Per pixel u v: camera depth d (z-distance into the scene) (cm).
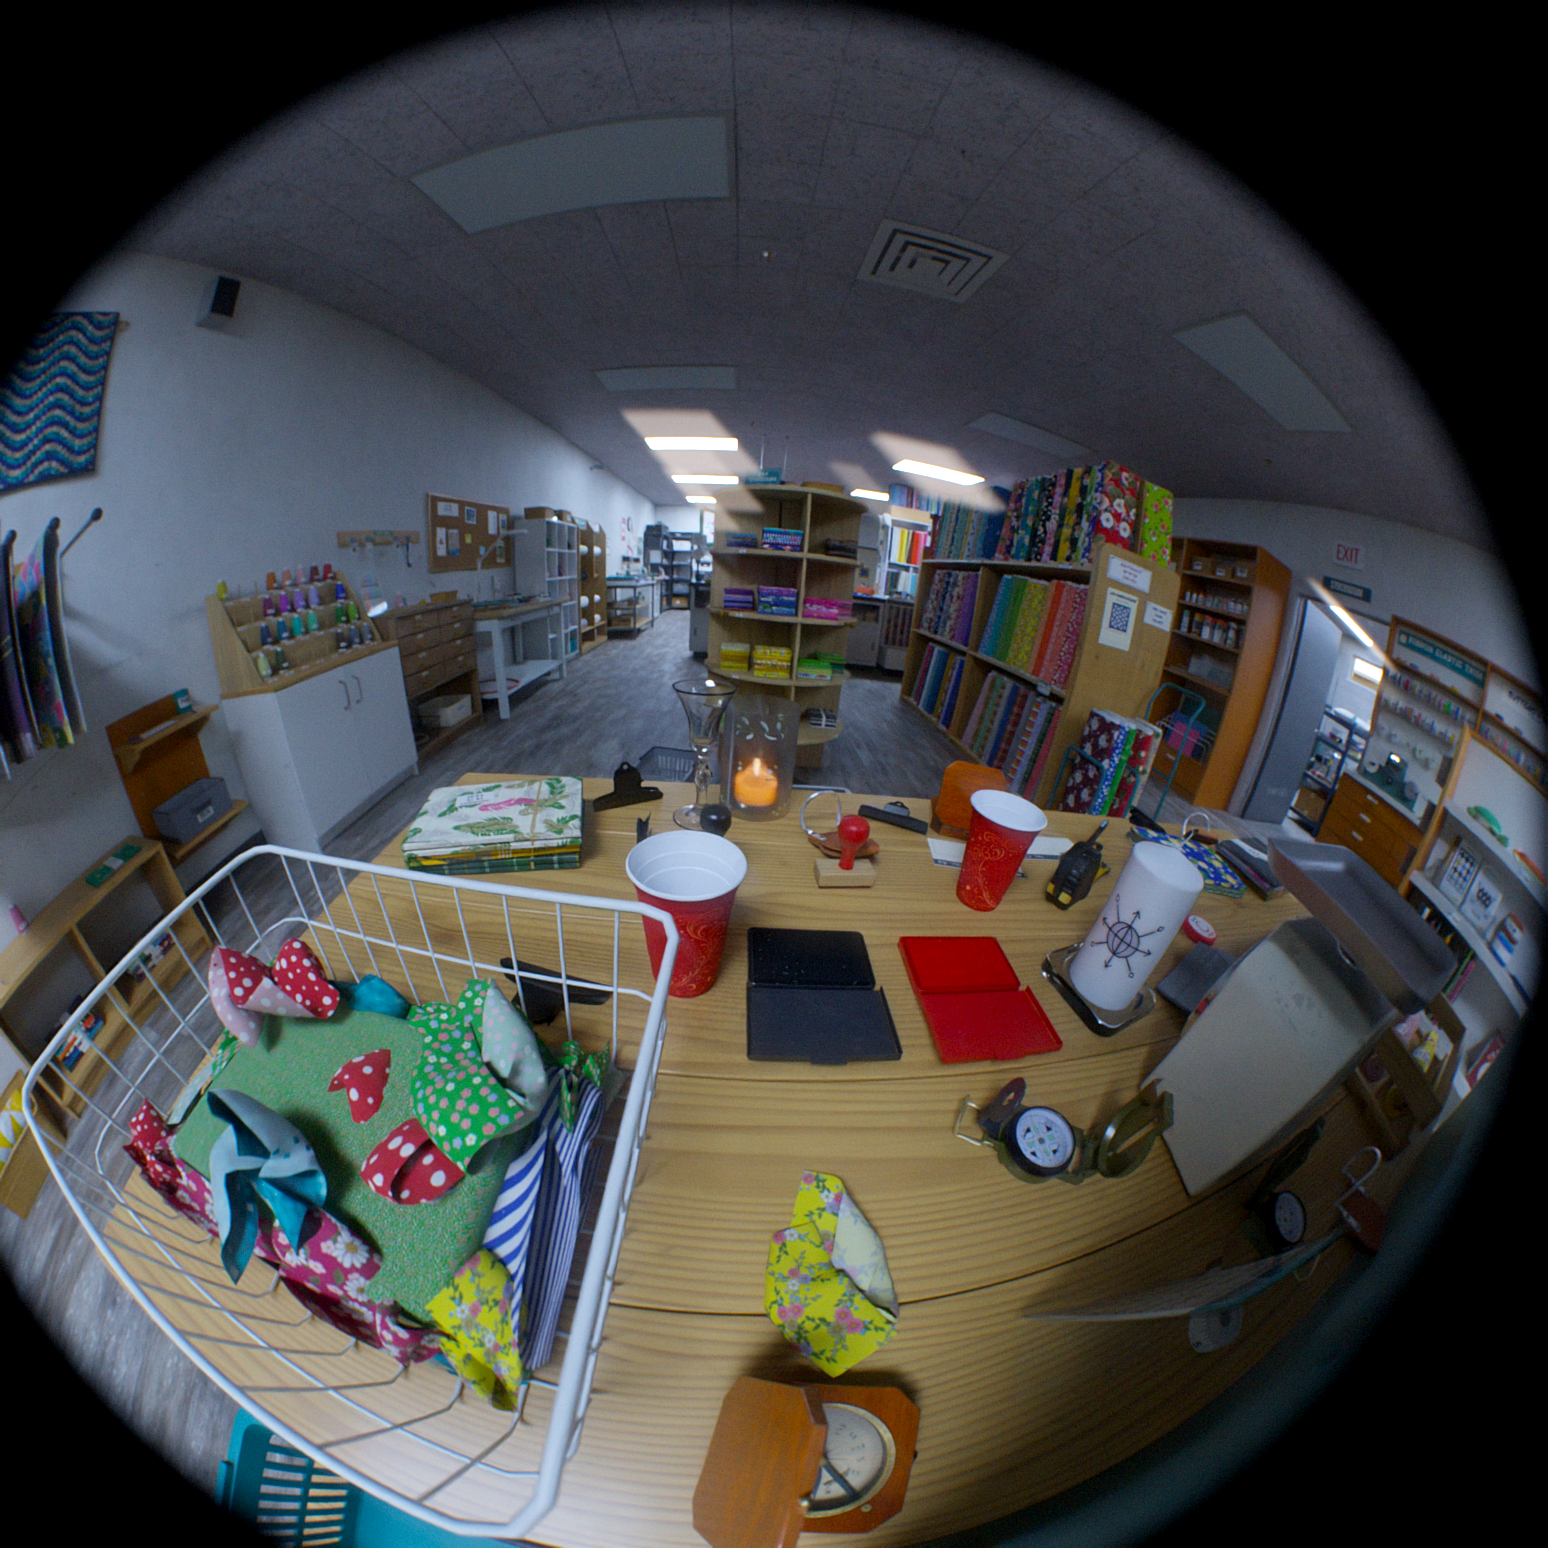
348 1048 20.8
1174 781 297.4
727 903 30.7
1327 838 142.9
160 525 79.2
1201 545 235.2
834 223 94.0
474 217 74.6
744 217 96.5
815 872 48.3
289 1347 8.4
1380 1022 7.4
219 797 125.7
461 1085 17.5
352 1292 10.1
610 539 727.0
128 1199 9.3
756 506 165.5
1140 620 165.7
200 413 71.5
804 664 178.2
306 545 165.2
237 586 130.5
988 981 34.9
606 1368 13.0
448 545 293.4
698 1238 19.7
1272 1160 14.8
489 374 248.8
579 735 305.8
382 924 38.6
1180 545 265.6
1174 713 304.8
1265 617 189.9
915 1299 16.0
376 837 187.5
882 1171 23.0
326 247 55.5
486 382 262.9
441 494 266.1
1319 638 171.3
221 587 117.0
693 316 192.9
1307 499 116.8
